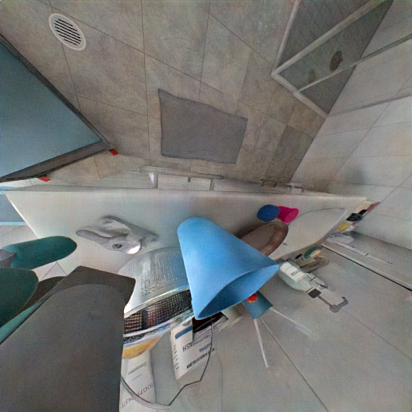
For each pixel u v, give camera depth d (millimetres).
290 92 918
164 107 659
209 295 62
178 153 819
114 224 106
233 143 946
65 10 422
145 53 543
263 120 953
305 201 260
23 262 66
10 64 298
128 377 182
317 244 588
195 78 656
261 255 86
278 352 269
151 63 565
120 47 508
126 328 131
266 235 262
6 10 385
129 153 717
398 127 874
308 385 230
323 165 1258
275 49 732
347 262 625
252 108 867
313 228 570
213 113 774
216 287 60
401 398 227
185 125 750
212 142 875
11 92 319
